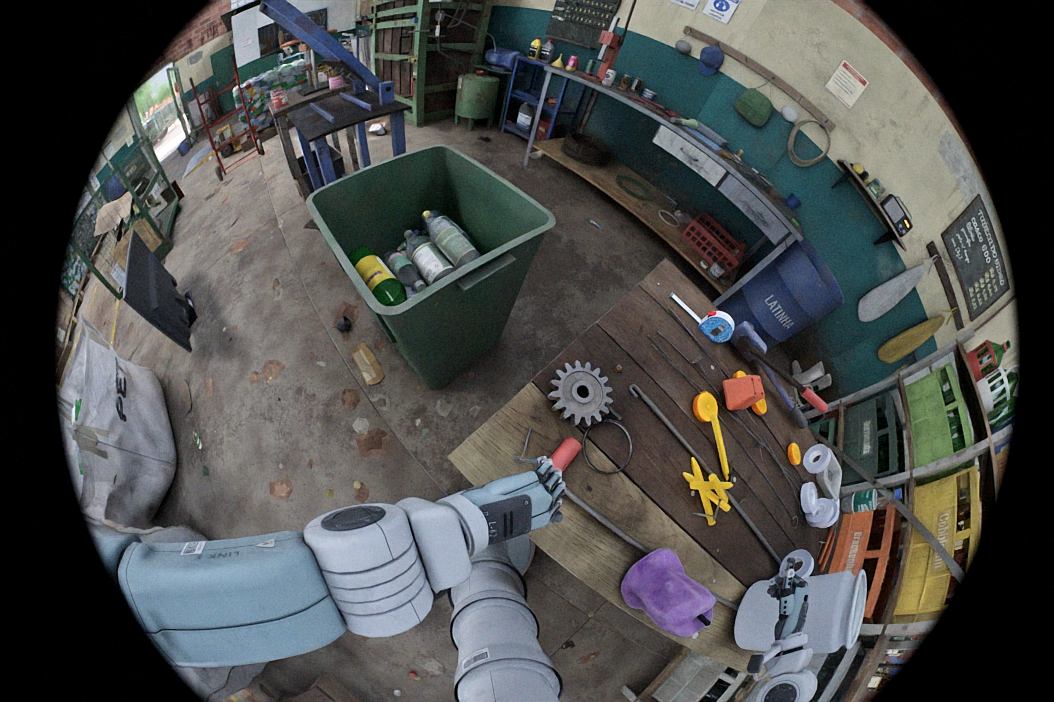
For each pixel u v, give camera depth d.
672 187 1.830
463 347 0.904
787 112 0.788
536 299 1.372
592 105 1.719
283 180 1.367
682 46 0.903
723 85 0.995
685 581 0.211
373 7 0.945
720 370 0.453
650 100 1.287
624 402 0.385
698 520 0.330
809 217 1.159
